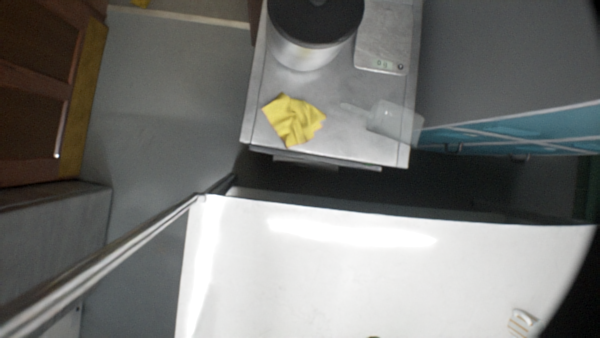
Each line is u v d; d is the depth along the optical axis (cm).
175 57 180.8
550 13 47.3
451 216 145.8
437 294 79.2
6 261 92.6
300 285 80.4
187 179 173.4
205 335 79.4
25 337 102.2
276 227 82.1
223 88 178.4
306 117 87.8
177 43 181.7
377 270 80.3
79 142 169.3
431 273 79.9
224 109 177.1
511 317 77.2
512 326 75.0
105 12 183.8
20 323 19.3
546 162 170.0
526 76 52.6
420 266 80.2
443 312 78.6
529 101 51.1
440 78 85.1
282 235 81.8
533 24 51.6
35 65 128.1
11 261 95.1
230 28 182.0
